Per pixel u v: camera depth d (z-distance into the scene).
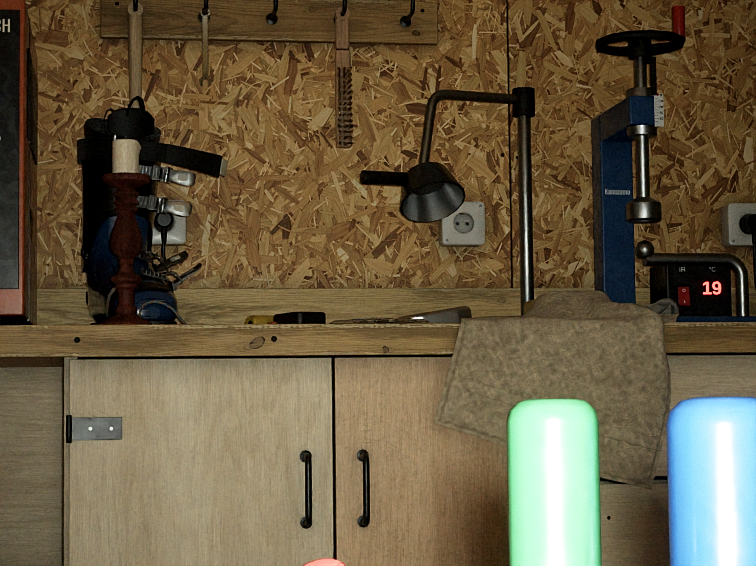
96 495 2.524
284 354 2.546
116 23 3.212
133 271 2.638
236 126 3.251
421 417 2.603
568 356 2.598
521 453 0.392
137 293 2.773
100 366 2.539
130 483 2.532
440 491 2.598
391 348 2.570
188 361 2.558
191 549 2.538
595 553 0.391
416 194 3.067
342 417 2.585
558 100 3.347
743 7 3.417
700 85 3.391
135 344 2.515
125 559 2.523
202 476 2.548
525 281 3.133
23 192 2.630
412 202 3.056
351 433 2.586
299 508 2.566
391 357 2.604
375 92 3.295
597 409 2.593
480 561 2.599
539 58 3.348
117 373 2.542
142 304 2.762
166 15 3.226
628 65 3.373
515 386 2.584
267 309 3.192
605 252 3.134
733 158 3.390
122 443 2.535
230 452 2.557
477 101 3.131
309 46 3.283
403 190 3.007
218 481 2.551
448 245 3.265
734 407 0.396
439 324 2.584
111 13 3.212
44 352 2.495
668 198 3.364
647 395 2.603
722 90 3.397
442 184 3.060
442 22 3.325
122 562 2.522
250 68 3.263
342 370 2.591
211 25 3.237
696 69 3.393
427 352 2.577
